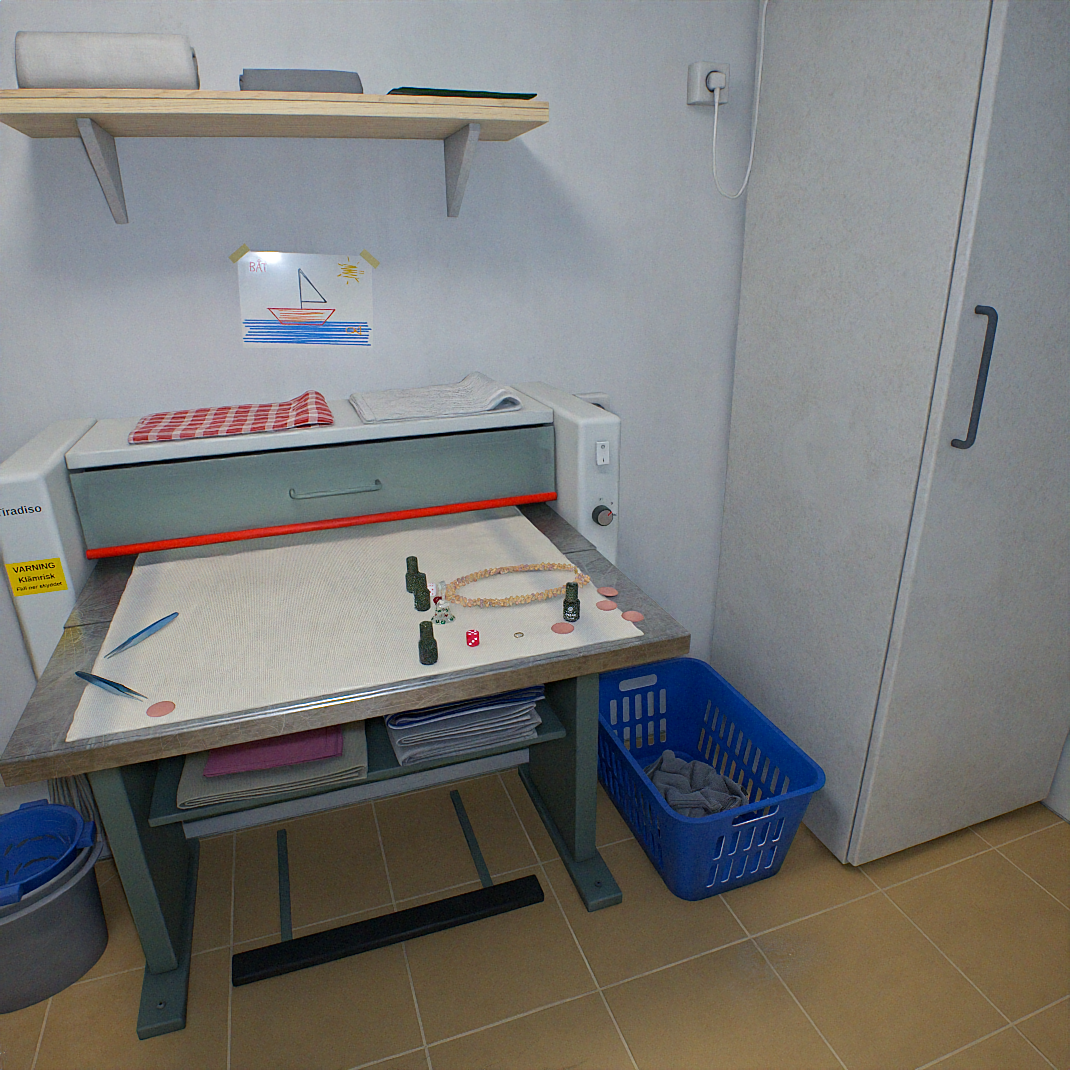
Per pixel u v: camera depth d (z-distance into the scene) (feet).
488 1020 4.298
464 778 6.329
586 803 5.134
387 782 6.111
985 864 5.294
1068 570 4.808
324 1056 4.099
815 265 4.737
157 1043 4.159
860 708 4.892
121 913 5.028
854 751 5.001
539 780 5.929
